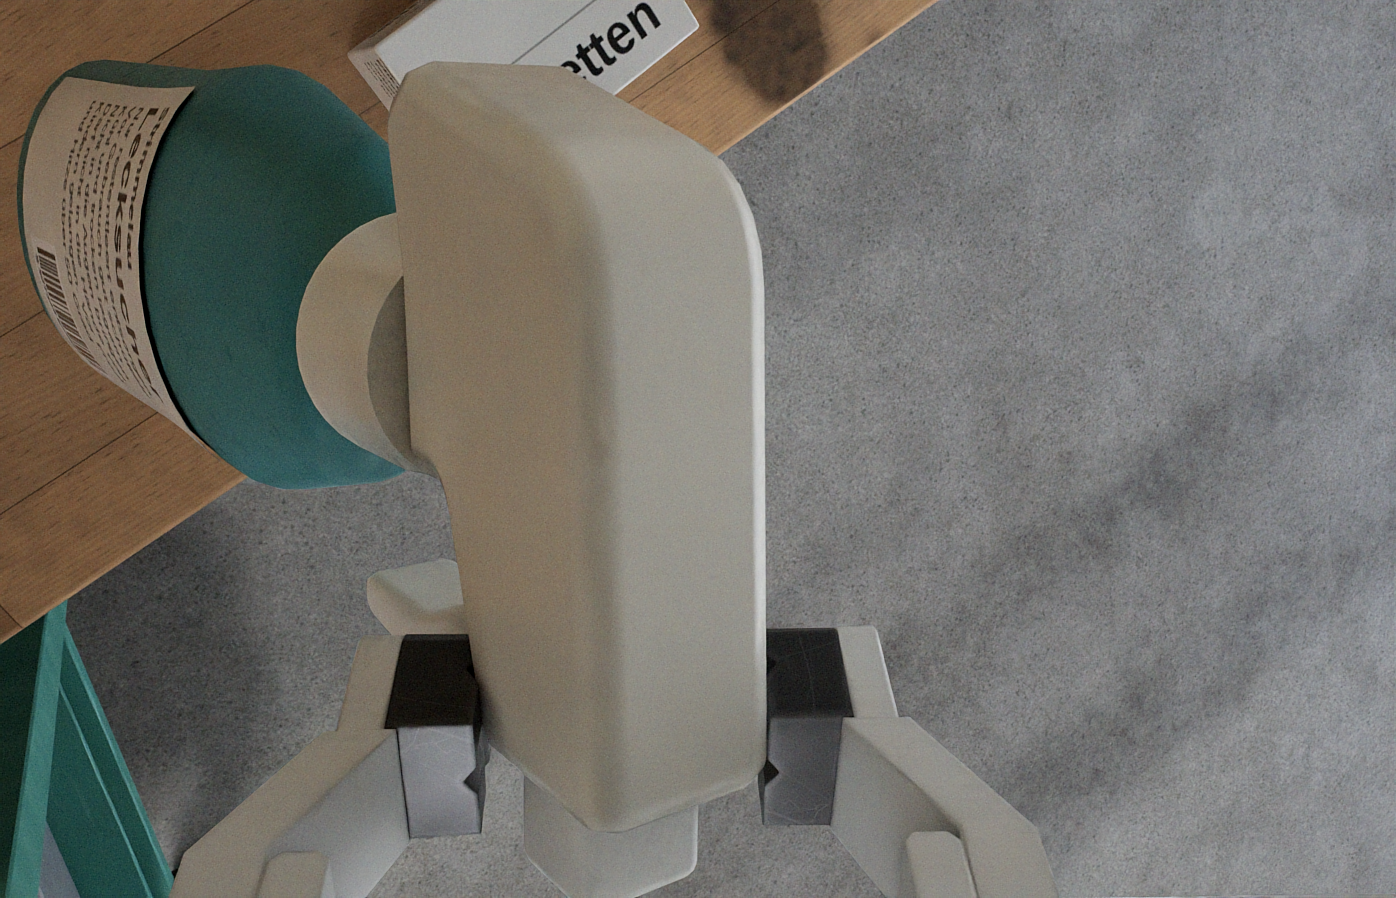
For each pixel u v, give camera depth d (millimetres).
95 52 388
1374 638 1946
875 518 1556
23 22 380
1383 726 1995
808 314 1461
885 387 1522
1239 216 1675
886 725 148
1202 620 1803
